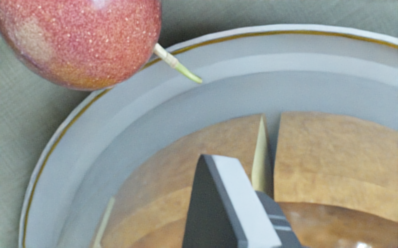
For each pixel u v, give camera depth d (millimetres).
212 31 341
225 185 126
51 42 281
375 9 323
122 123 361
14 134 385
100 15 281
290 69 334
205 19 339
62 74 290
